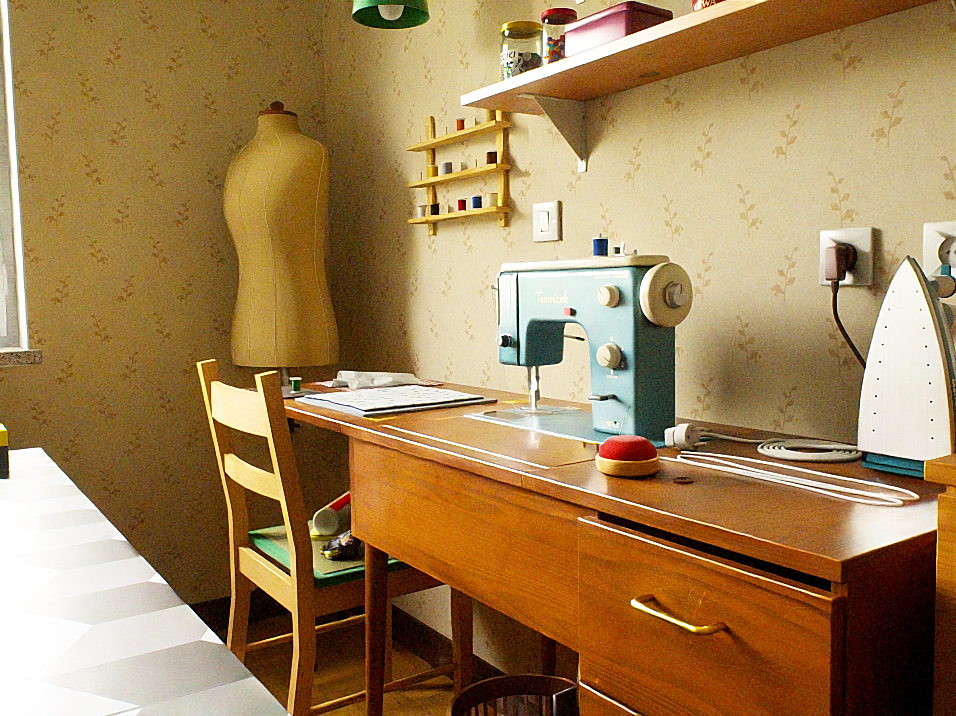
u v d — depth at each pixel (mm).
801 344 1269
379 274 2363
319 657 2279
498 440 1251
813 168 1236
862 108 1168
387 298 2332
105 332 2269
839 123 1198
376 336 2399
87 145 2220
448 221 2054
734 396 1378
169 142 2337
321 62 2576
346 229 2517
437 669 1754
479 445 1214
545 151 1736
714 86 1374
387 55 2253
